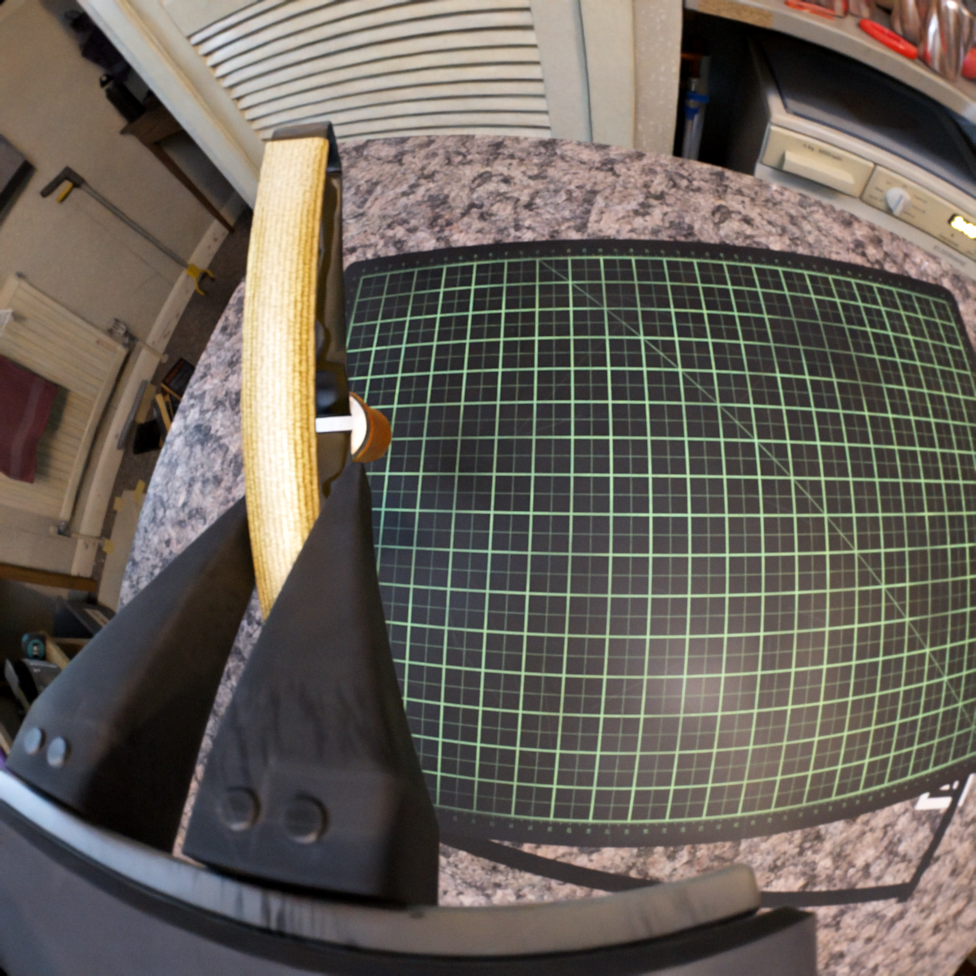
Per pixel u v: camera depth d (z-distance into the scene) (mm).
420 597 304
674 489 289
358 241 397
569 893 237
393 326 359
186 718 54
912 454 255
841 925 171
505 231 366
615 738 260
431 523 314
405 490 323
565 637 281
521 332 335
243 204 1614
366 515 88
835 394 279
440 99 560
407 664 295
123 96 750
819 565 257
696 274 321
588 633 279
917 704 212
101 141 852
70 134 720
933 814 180
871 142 390
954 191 352
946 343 263
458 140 412
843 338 286
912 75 211
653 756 252
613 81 434
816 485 269
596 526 293
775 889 203
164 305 1441
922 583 233
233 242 1572
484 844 258
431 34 434
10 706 868
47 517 1126
